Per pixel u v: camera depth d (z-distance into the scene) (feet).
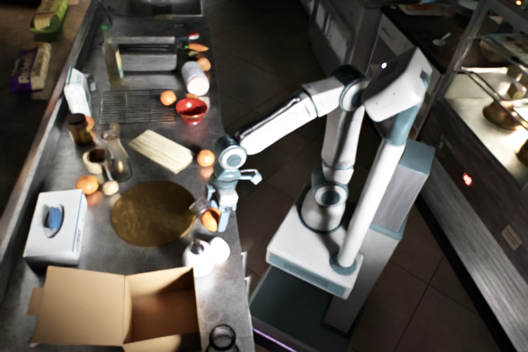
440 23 8.487
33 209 3.880
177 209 4.026
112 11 7.494
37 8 3.193
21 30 2.892
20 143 1.996
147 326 3.137
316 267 3.960
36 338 2.406
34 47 2.528
